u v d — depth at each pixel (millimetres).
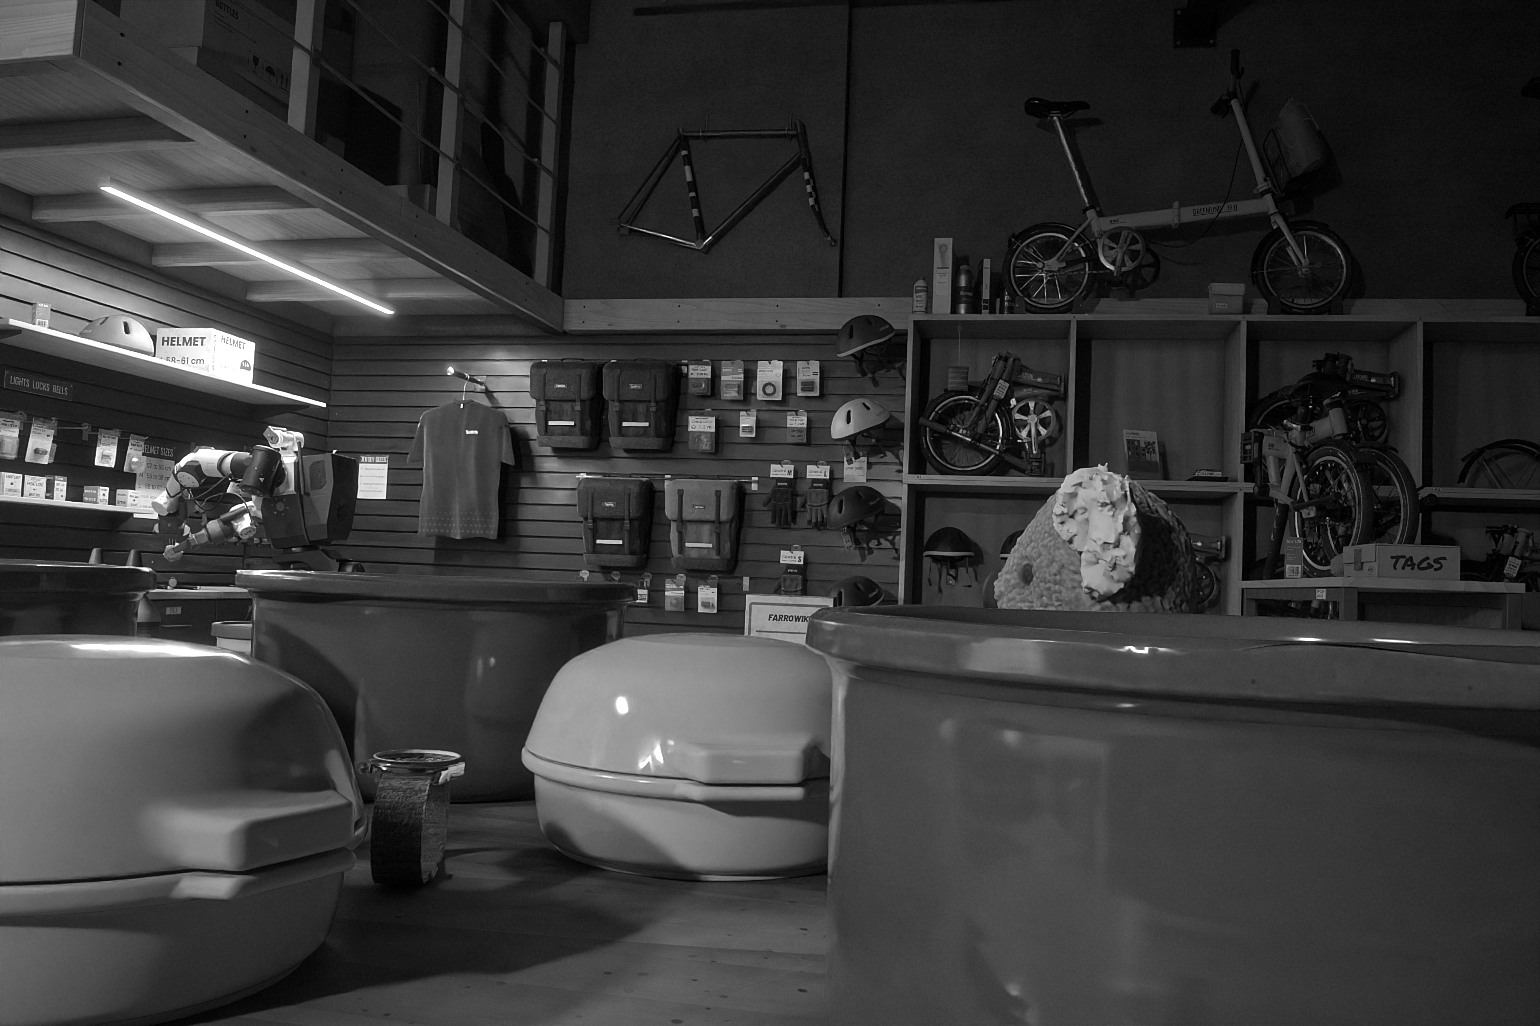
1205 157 5205
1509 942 209
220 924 318
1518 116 4958
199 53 3891
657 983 369
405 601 620
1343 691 204
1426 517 4931
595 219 5662
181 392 4806
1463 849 209
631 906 455
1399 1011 209
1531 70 4957
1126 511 574
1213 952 217
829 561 5324
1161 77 5262
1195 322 4825
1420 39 5054
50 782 294
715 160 5562
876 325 4912
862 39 5541
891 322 5233
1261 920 214
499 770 636
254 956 330
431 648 624
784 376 5414
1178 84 5246
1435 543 4918
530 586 640
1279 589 3115
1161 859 222
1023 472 5269
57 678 317
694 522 5281
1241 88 5191
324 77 5743
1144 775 224
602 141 5679
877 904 273
